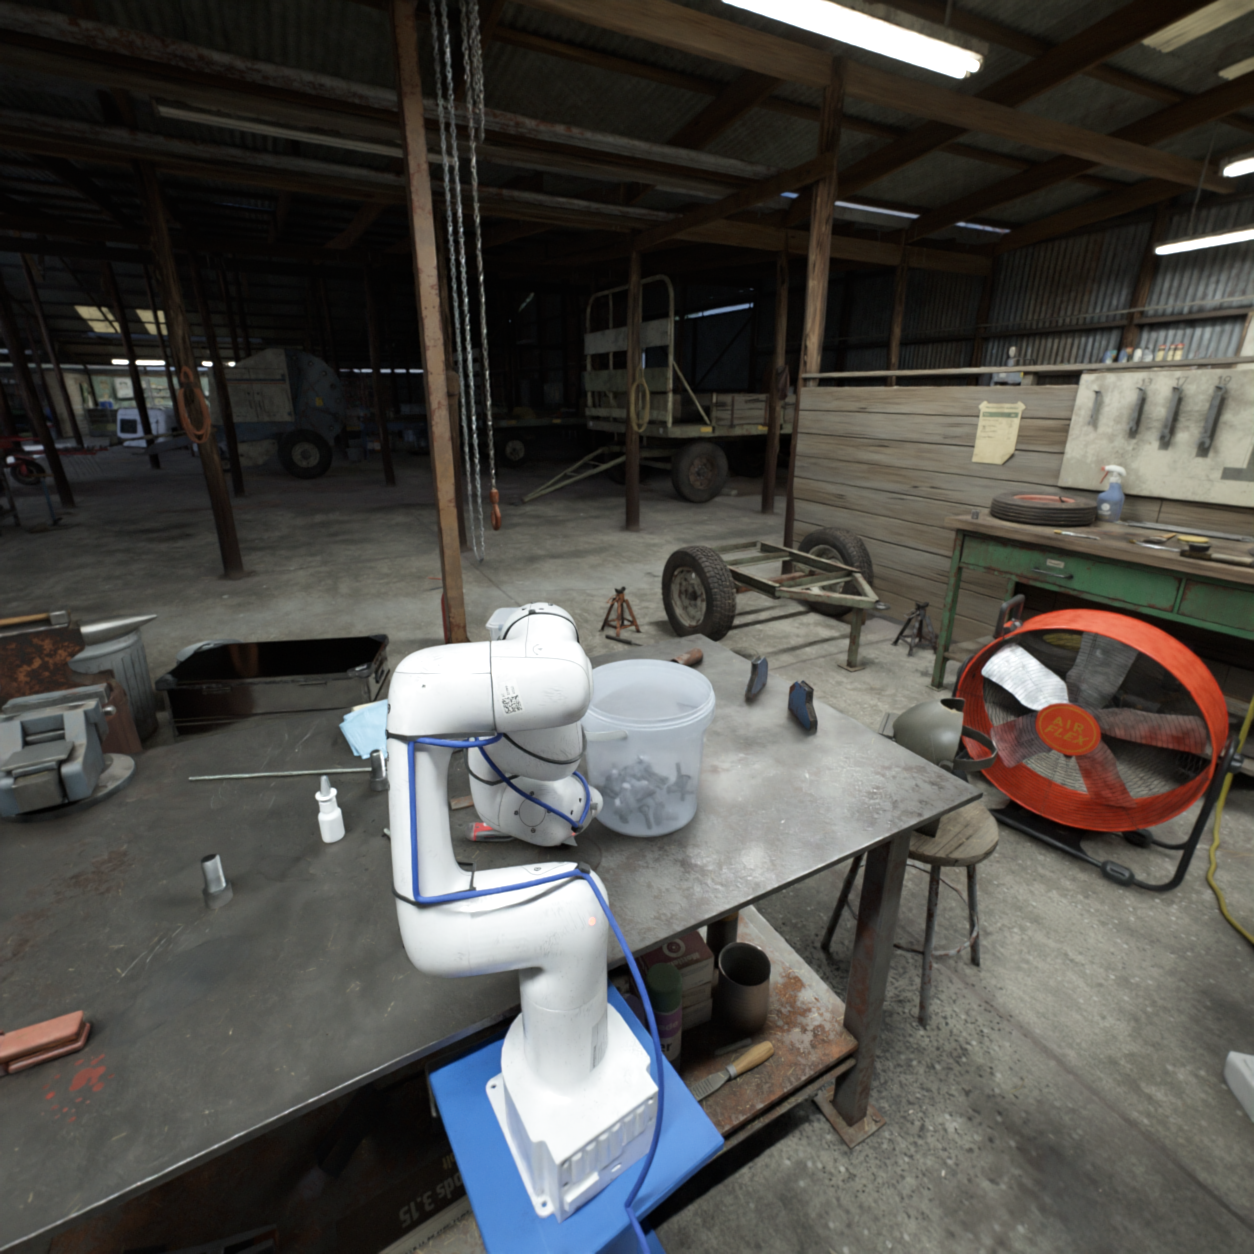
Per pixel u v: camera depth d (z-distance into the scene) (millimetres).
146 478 10976
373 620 4110
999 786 2125
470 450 15828
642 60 4189
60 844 910
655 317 15341
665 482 10167
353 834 926
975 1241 1117
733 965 1289
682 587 3740
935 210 6976
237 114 3298
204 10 3568
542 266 9989
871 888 1114
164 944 744
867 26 2395
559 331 20468
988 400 3257
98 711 1018
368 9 3602
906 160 5290
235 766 1095
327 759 1115
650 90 4523
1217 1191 1193
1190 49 4578
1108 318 7253
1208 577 2140
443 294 5210
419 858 498
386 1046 626
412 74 2671
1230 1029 1484
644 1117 569
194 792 1024
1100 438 2826
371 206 6780
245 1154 1036
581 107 4678
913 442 3762
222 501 4900
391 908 792
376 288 20312
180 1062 615
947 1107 1314
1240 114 5554
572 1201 535
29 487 9903
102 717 1103
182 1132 558
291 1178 1004
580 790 752
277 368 10309
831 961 1643
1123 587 2356
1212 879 1908
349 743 1162
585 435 14116
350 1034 638
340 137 3570
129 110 3969
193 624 4047
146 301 19386
